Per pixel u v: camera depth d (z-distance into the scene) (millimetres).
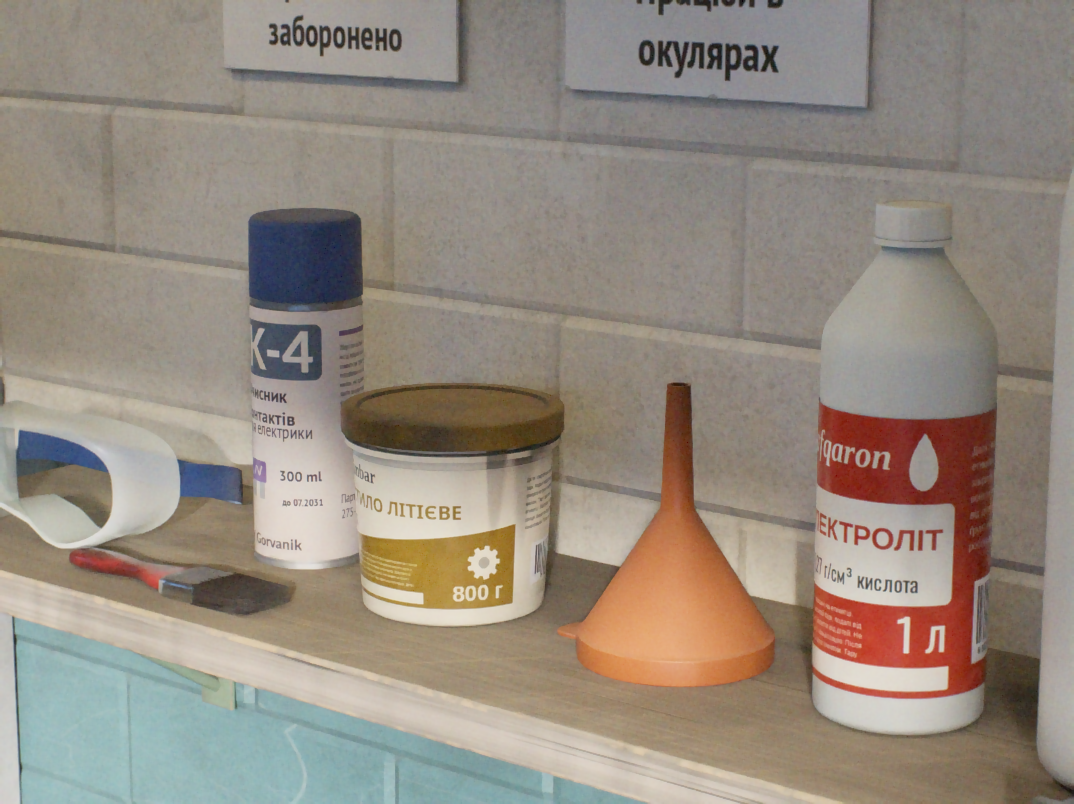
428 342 1457
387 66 1439
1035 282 1186
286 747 1598
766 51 1263
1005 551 1221
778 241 1281
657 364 1346
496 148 1400
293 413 1355
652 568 1183
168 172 1587
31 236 1690
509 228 1403
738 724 1112
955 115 1204
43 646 1756
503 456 1239
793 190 1270
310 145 1498
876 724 1095
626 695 1153
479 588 1256
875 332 1064
